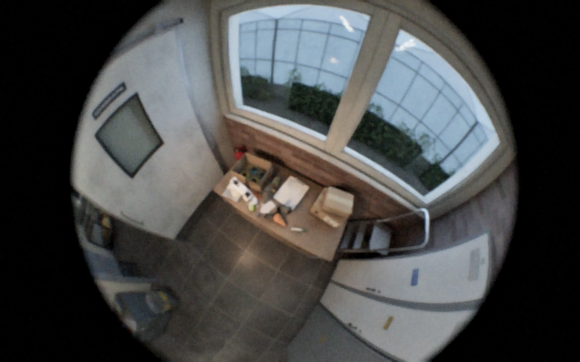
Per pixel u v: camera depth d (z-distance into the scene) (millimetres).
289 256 1556
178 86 555
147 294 469
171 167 860
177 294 890
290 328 982
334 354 343
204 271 1229
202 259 1312
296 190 1190
